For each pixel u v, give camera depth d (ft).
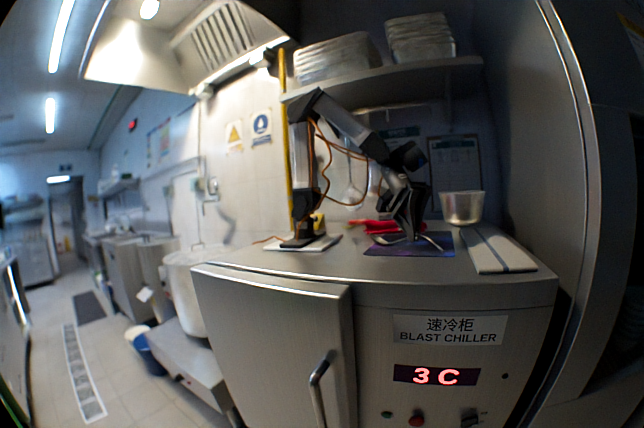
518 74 1.379
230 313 1.513
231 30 3.529
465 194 2.144
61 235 15.684
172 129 5.667
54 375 1.643
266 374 1.464
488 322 0.963
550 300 0.795
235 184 4.619
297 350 1.277
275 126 4.020
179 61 4.226
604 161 0.581
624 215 0.527
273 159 4.118
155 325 5.488
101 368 2.884
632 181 0.471
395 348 1.210
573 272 0.863
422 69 2.031
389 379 1.249
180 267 2.912
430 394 1.134
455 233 2.066
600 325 0.599
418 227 1.680
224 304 1.528
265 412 1.611
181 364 2.543
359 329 1.297
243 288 1.398
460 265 1.252
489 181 2.676
